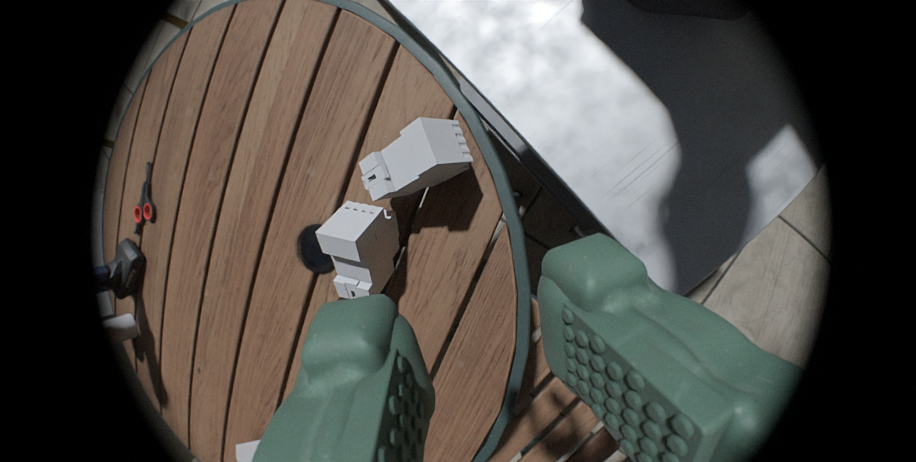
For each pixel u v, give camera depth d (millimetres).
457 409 333
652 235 277
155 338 454
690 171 264
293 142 357
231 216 382
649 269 281
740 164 253
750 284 871
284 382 395
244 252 382
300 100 342
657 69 262
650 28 259
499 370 318
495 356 317
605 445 569
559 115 286
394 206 327
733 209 258
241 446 381
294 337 377
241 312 394
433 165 228
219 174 381
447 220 315
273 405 398
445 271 321
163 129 404
